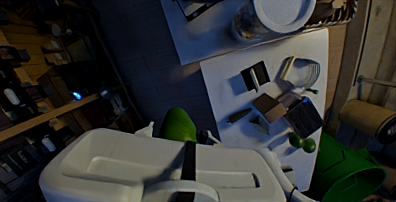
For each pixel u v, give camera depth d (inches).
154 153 3.98
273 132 22.75
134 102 59.11
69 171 2.38
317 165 38.80
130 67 52.81
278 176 18.06
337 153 36.33
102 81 45.91
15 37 27.64
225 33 17.22
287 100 17.57
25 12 28.10
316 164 39.28
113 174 2.93
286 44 16.97
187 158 3.81
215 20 16.66
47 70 34.96
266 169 4.34
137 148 3.98
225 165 4.20
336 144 39.98
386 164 37.72
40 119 20.31
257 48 17.60
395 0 28.67
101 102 40.83
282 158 25.14
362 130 37.30
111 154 3.42
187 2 15.99
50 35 37.79
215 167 4.02
